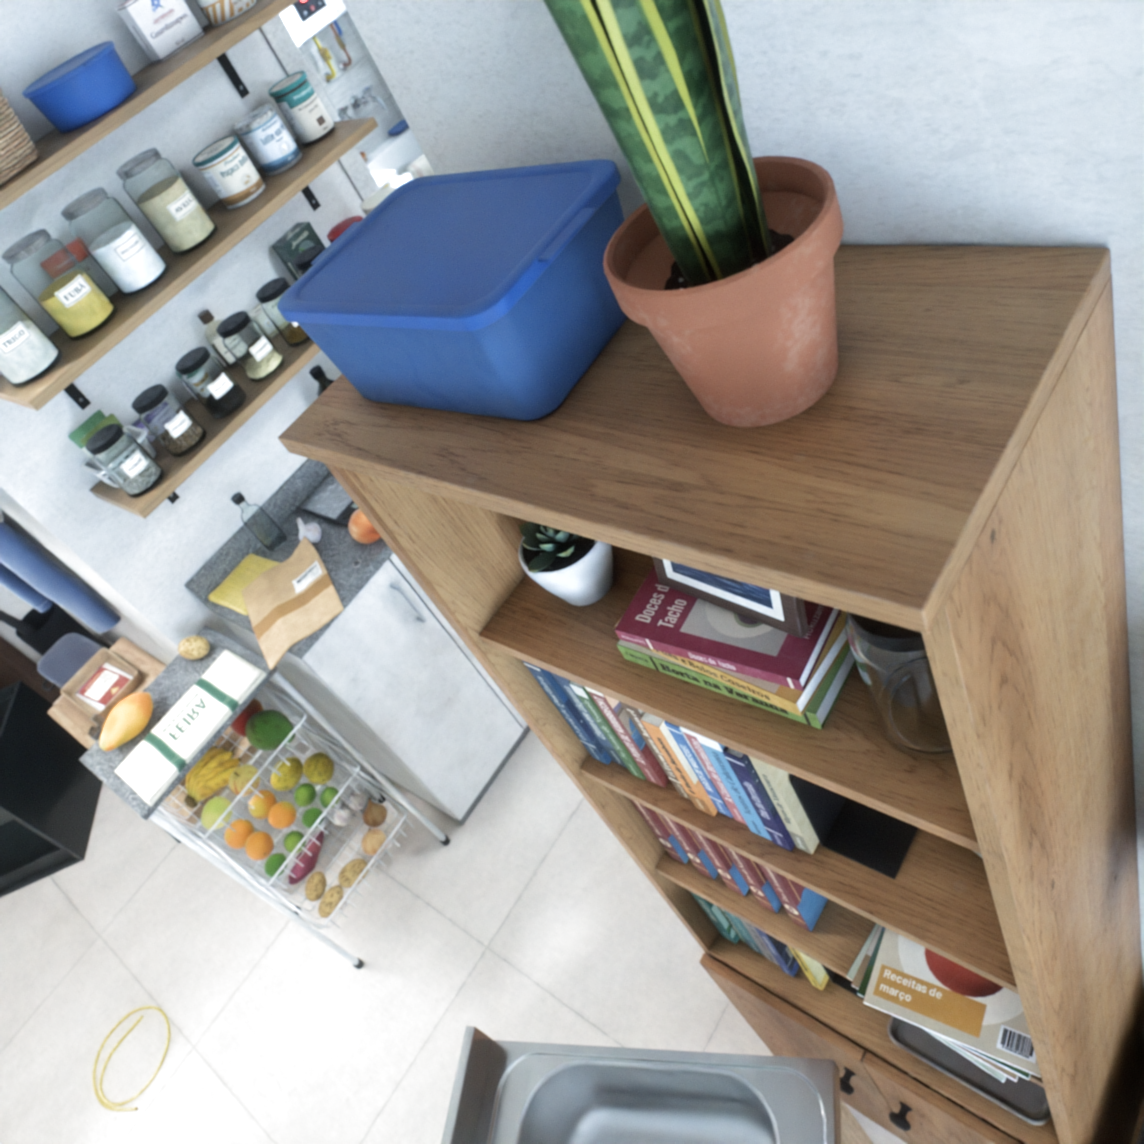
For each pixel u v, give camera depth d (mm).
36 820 3060
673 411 645
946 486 507
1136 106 525
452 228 736
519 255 656
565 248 668
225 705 2081
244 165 2065
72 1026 2726
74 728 2933
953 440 528
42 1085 2627
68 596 2437
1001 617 553
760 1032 1773
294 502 2468
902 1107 1450
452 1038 2269
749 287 506
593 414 679
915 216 658
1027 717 635
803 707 797
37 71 1888
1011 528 538
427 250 725
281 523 2450
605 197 686
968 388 551
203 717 2082
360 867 2509
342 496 2393
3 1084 2680
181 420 1995
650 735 1022
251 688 2096
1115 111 533
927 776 742
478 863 2578
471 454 704
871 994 1162
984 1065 1080
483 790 2720
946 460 520
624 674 930
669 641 859
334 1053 2359
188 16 2000
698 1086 1268
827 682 807
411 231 764
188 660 2269
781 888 1185
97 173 2002
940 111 592
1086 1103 1147
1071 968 916
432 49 812
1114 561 748
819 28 598
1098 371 617
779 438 585
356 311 692
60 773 3246
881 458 540
